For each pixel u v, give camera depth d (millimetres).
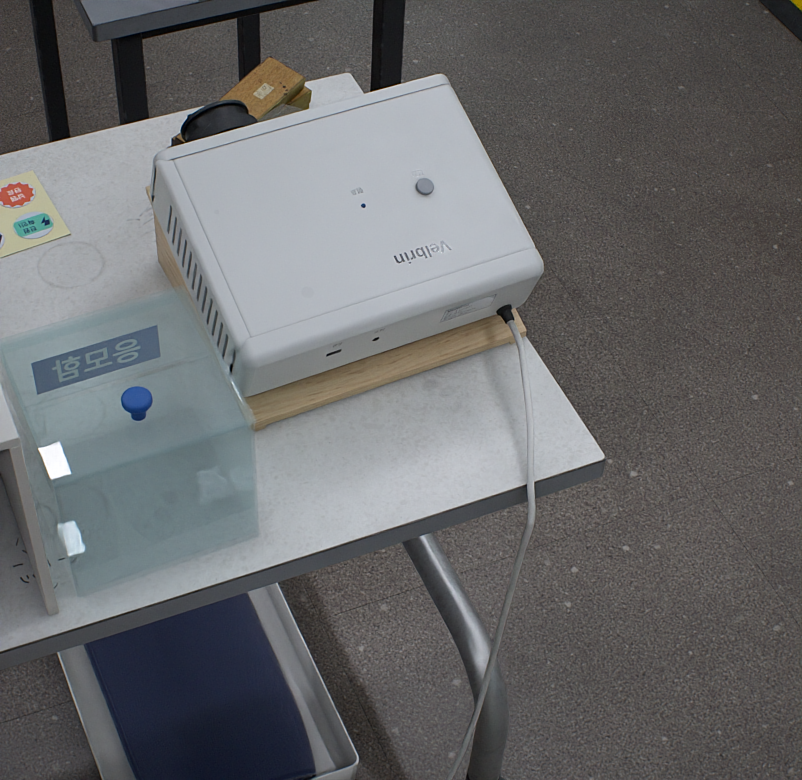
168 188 1356
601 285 2559
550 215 2668
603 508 2254
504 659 2079
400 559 2182
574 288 2552
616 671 2072
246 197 1364
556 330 2487
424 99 1440
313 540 1317
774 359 2463
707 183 2741
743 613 2140
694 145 2810
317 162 1391
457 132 1432
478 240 1390
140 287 1509
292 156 1389
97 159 1632
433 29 3015
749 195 2724
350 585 2150
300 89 1659
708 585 2169
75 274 1517
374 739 1992
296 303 1332
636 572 2181
